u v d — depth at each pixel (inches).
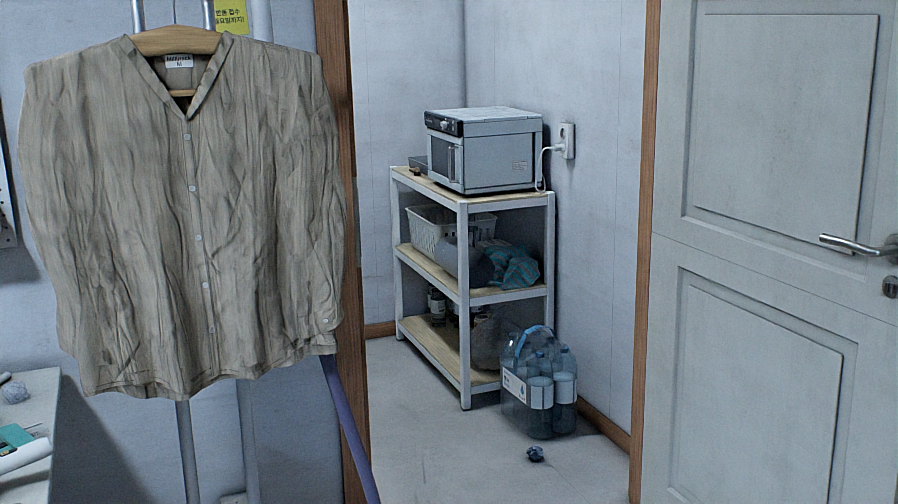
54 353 71.09
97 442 74.14
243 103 55.79
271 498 81.38
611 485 106.43
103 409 73.65
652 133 89.53
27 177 53.21
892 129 60.35
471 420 123.93
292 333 61.27
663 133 85.29
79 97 52.88
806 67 67.18
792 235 70.72
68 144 53.35
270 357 61.13
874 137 62.31
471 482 107.80
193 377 59.34
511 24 131.24
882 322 63.14
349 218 77.06
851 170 64.28
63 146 53.25
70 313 55.88
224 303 59.27
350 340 79.95
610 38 106.44
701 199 81.17
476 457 113.74
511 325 144.52
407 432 120.84
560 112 120.34
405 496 105.04
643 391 96.99
